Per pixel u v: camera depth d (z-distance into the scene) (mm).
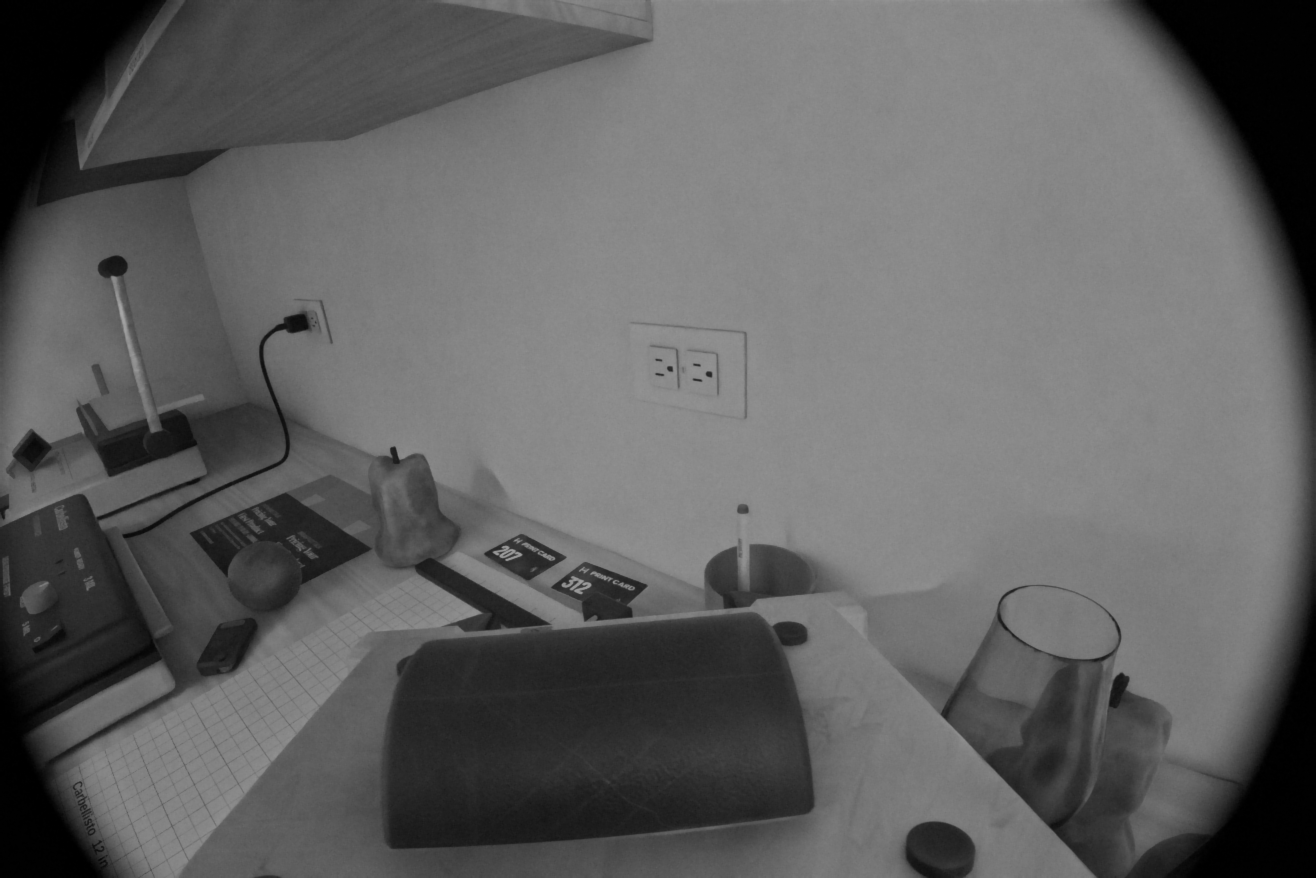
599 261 506
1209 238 248
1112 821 266
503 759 58
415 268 689
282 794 63
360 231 740
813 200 373
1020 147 290
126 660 438
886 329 375
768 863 51
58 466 881
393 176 651
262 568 552
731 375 458
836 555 465
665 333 483
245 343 1223
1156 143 248
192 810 352
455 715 60
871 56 317
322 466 940
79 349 1070
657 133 424
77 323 1056
